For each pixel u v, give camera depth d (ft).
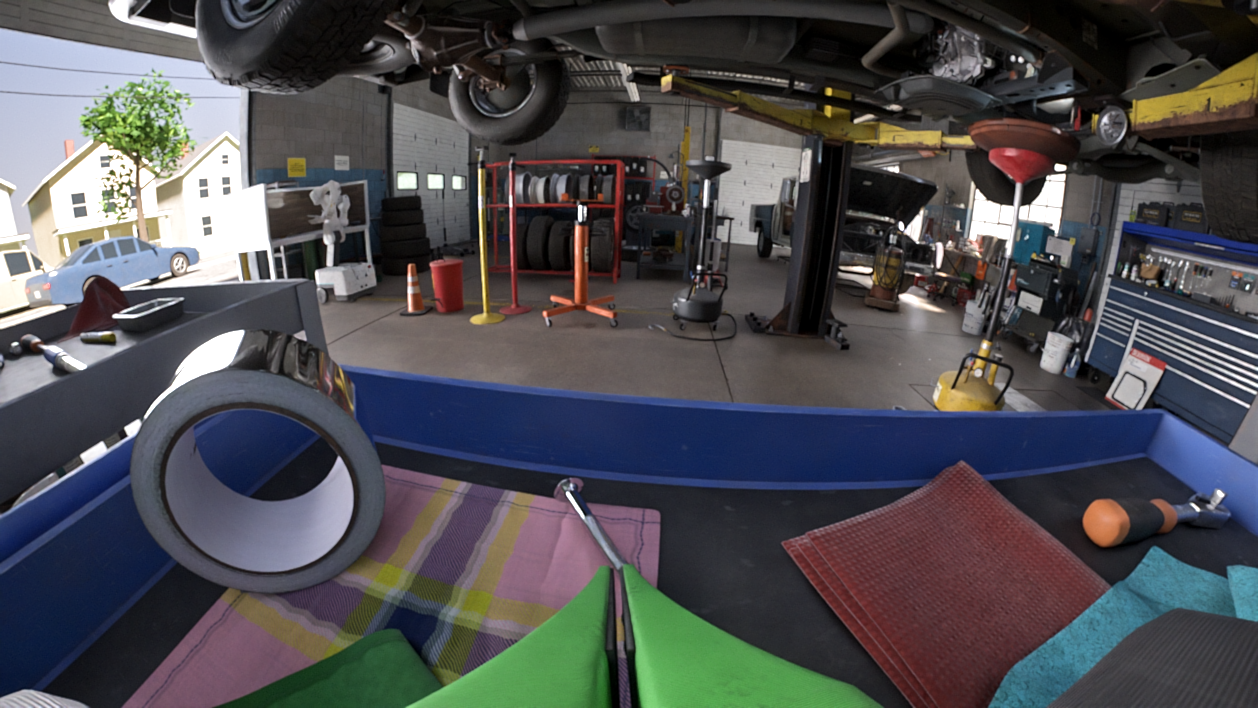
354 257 17.865
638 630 0.174
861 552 0.492
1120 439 0.596
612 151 34.799
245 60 1.717
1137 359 5.579
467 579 0.461
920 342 10.447
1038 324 10.217
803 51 5.265
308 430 0.705
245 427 0.527
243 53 1.685
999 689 0.221
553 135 34.612
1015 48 2.670
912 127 22.239
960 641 0.315
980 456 0.650
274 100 10.644
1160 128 1.478
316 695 0.231
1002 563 0.415
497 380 7.049
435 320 10.301
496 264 17.021
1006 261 4.604
